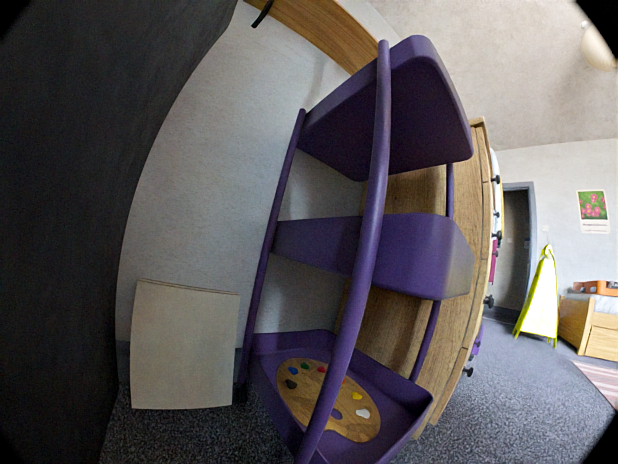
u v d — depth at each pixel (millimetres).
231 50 371
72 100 63
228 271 426
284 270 513
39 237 68
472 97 1305
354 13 685
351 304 153
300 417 248
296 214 526
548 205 1185
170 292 320
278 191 385
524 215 2080
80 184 113
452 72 1158
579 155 748
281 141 486
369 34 429
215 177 397
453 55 981
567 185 946
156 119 245
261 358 427
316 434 137
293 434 182
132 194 259
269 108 457
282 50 459
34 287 63
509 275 2185
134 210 301
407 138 323
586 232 725
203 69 341
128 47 89
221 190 407
